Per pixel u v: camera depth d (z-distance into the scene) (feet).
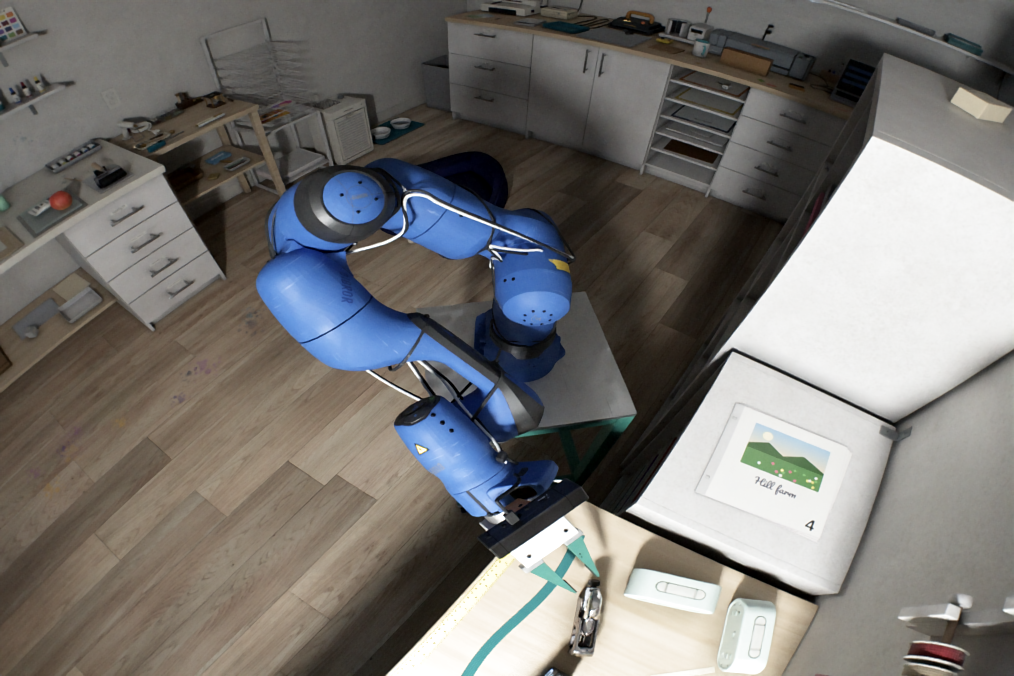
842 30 6.654
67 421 5.552
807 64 6.737
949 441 2.056
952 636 1.028
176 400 5.905
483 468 1.933
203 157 7.510
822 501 2.356
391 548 4.918
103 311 6.829
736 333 2.948
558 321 3.699
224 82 6.975
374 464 5.539
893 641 1.432
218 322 6.768
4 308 5.885
